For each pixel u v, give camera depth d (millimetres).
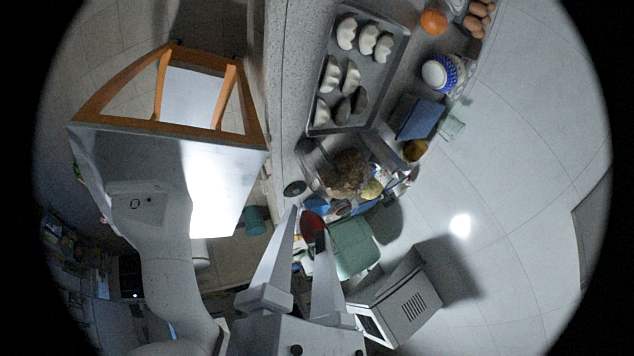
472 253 466
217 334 163
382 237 1036
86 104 84
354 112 336
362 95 303
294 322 58
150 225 186
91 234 716
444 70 262
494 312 305
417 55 297
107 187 150
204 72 525
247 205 1897
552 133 163
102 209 164
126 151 154
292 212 156
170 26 433
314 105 299
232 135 291
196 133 237
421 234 728
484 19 186
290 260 106
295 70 234
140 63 236
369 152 522
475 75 349
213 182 306
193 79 509
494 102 322
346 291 1965
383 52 238
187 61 502
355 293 935
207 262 1248
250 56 592
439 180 595
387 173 529
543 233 195
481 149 406
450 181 547
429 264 691
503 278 314
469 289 458
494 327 273
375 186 646
